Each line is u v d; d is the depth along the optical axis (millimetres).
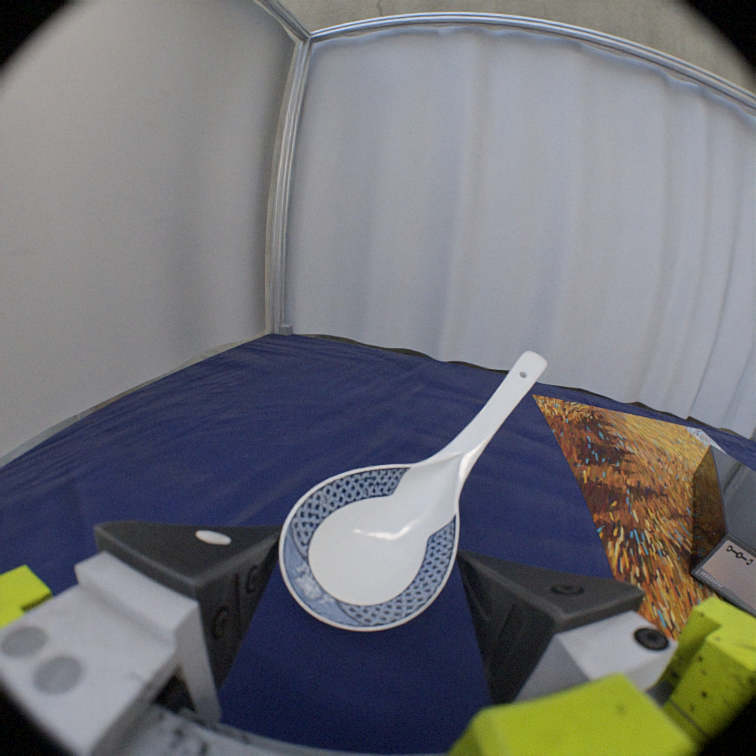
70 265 152
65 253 143
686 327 283
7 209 71
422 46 249
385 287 444
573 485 192
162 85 143
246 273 419
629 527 142
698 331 278
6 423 110
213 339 409
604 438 260
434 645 90
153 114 158
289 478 184
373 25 222
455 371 408
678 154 185
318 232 446
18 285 106
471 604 64
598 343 368
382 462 211
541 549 138
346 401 295
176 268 295
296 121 347
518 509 171
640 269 293
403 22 210
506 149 303
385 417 273
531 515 165
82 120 91
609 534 140
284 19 193
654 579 96
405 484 105
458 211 355
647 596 87
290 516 78
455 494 96
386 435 245
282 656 79
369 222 412
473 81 257
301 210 429
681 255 258
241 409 257
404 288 443
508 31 190
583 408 330
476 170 327
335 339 588
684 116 144
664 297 295
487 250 380
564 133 253
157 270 263
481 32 205
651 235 263
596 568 118
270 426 238
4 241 79
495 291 394
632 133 207
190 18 105
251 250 414
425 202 383
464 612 105
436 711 60
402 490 104
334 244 456
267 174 396
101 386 221
